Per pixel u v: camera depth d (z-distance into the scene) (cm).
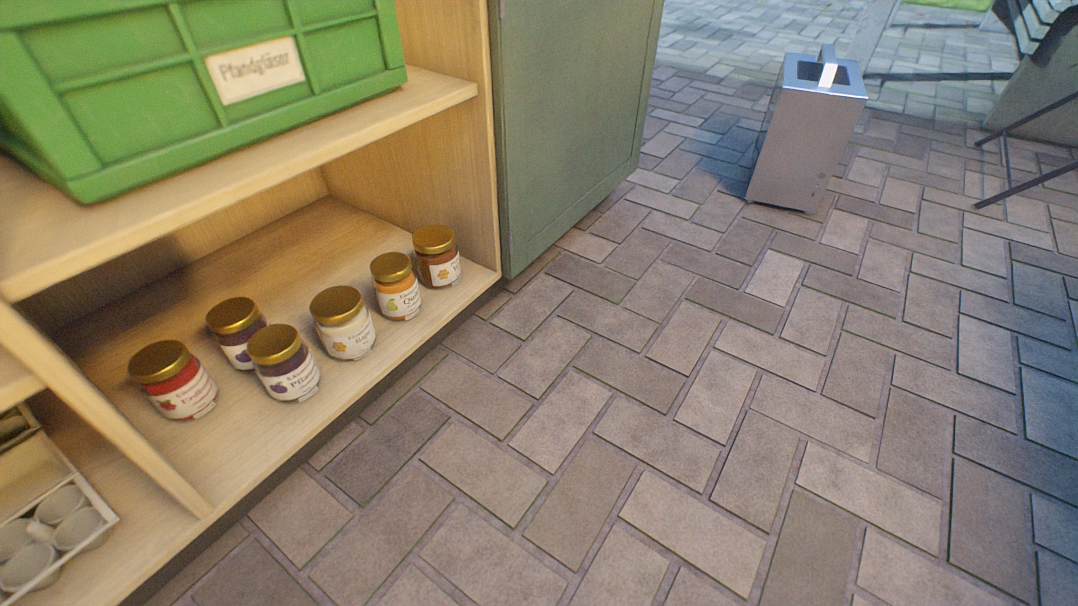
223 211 95.4
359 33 58.5
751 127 177.6
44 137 38.1
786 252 119.9
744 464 76.9
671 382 89.0
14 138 46.5
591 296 107.1
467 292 88.9
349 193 108.4
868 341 98.1
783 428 82.0
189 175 48.1
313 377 70.0
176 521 57.4
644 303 105.3
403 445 78.6
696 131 174.5
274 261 95.0
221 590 62.6
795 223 129.8
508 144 75.6
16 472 60.8
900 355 95.4
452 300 87.2
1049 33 156.8
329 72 57.2
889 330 100.1
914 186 146.0
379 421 82.4
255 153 52.0
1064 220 133.2
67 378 40.2
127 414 68.4
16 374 39.3
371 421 81.8
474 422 82.1
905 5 345.3
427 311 85.0
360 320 73.0
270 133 53.1
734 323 100.9
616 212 132.6
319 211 108.8
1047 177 124.1
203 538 64.9
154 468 49.8
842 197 140.6
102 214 42.6
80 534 55.3
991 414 84.9
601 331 98.6
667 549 67.5
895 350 96.3
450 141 80.0
